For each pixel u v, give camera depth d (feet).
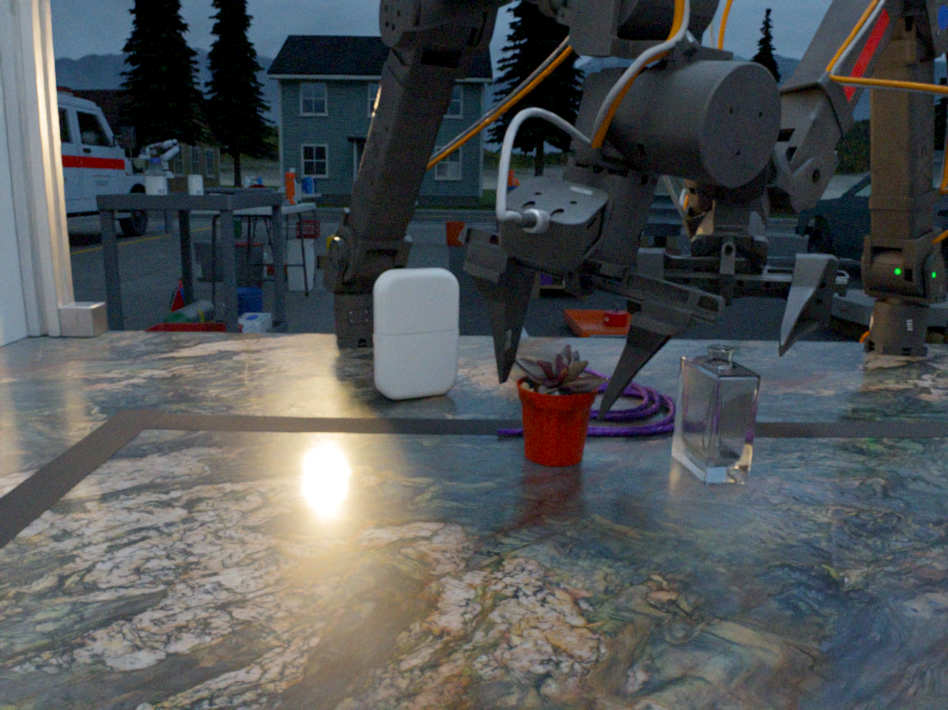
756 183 1.669
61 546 1.121
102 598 0.984
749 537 1.208
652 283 1.389
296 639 0.912
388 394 1.927
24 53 2.399
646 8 1.206
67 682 0.810
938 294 2.534
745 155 1.170
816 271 1.601
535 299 18.934
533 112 1.130
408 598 1.013
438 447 1.607
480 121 2.330
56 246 2.596
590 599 1.018
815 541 1.194
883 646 0.908
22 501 1.272
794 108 2.056
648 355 1.365
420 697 0.812
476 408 1.895
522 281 1.551
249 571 1.071
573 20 1.293
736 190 1.708
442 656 0.886
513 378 2.199
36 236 2.576
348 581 1.053
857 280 25.118
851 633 0.937
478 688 0.829
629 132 1.240
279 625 0.940
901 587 1.049
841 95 2.012
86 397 1.909
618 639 0.926
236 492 1.346
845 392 2.113
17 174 2.494
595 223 1.185
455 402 1.944
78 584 1.016
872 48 2.080
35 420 1.713
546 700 0.811
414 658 0.881
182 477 1.407
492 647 0.906
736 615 0.981
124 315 15.591
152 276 22.109
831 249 27.518
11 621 0.919
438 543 1.173
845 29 2.067
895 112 2.340
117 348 2.479
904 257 2.476
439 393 1.991
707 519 1.274
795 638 0.928
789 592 1.038
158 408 1.832
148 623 0.932
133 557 1.098
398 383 1.926
